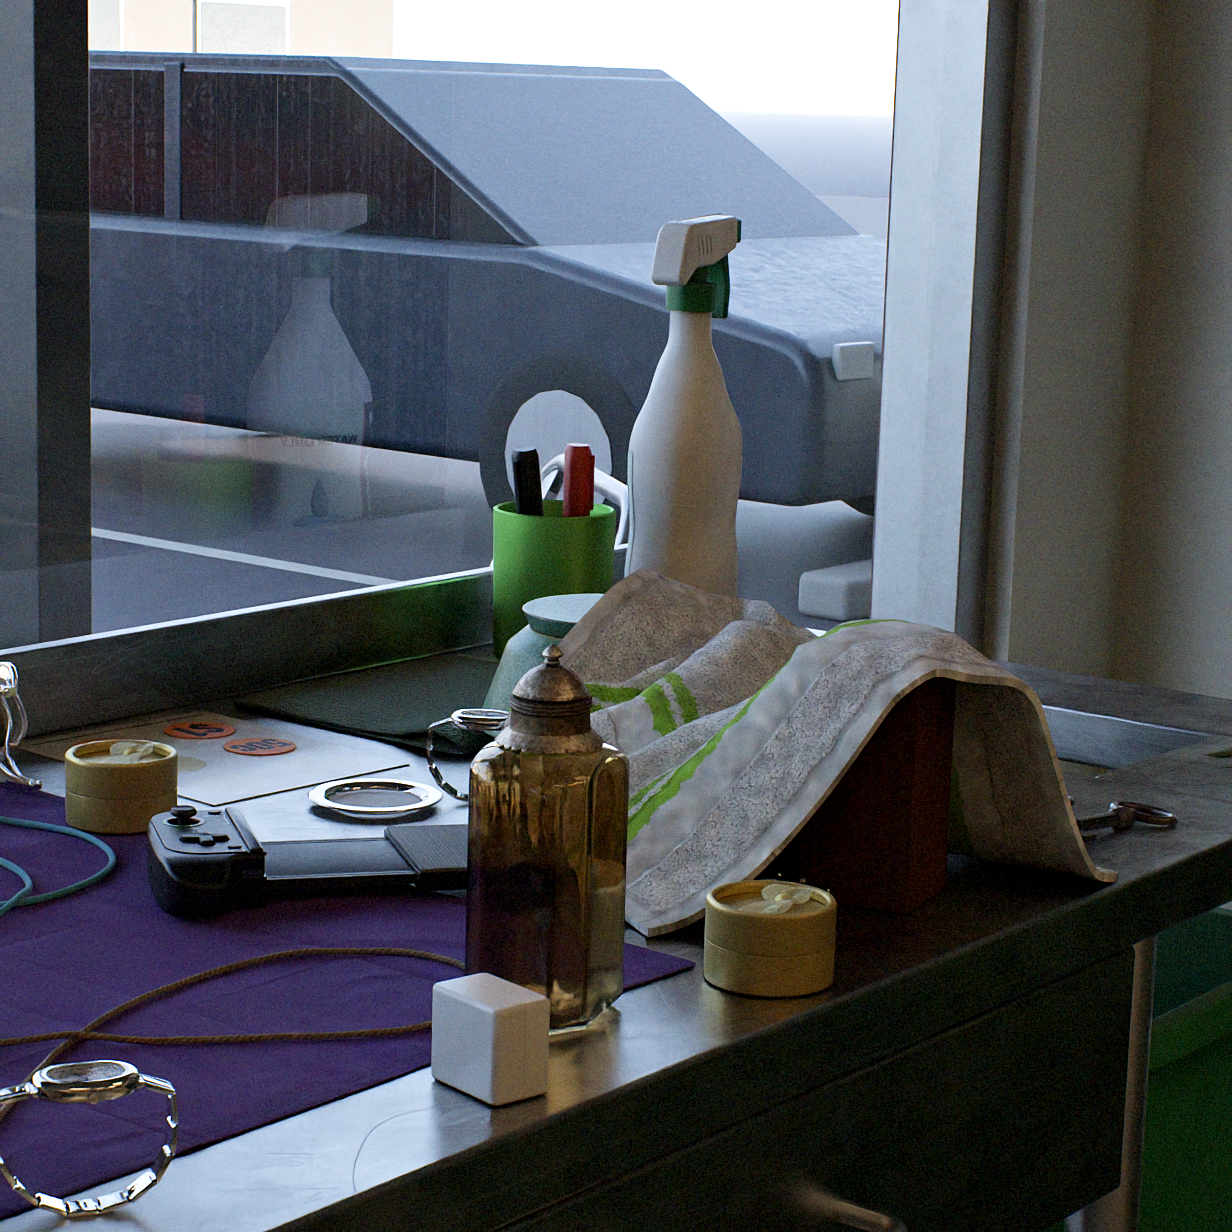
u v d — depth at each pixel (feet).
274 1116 3.349
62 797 4.794
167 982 3.832
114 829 4.552
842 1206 3.963
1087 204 8.321
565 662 4.851
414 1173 3.200
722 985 3.876
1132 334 8.647
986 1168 4.288
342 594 5.860
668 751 4.344
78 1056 3.526
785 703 4.225
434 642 6.078
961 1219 4.248
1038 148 8.058
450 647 6.121
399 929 4.091
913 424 8.229
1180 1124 5.217
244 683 5.644
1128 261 8.564
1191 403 8.574
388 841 4.432
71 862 4.398
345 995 3.800
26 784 4.787
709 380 6.242
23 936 4.017
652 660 4.887
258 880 4.161
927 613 8.281
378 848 4.388
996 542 8.296
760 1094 3.732
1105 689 5.950
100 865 4.387
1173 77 8.477
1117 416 8.644
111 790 4.539
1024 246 8.115
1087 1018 4.481
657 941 4.092
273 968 3.896
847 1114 3.950
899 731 4.214
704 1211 3.702
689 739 4.349
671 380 6.220
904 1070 4.056
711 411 6.240
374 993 3.812
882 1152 4.039
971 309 8.061
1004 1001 4.223
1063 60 8.099
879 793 4.243
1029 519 8.310
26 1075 3.458
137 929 4.066
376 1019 3.706
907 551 8.297
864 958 4.042
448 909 4.200
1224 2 8.347
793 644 4.842
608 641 4.875
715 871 4.178
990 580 8.325
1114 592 8.786
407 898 4.254
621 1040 3.662
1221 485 8.546
